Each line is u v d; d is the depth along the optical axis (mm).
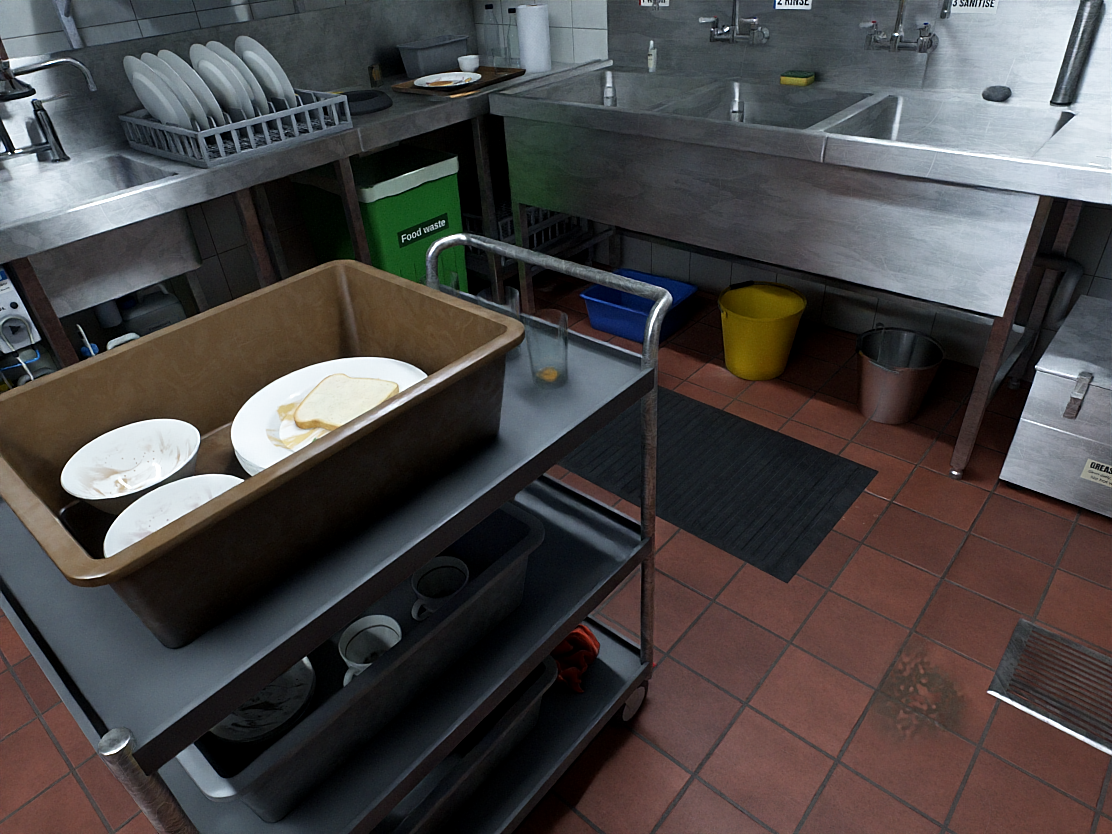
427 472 883
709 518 2019
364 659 1071
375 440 786
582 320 3036
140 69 2039
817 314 2869
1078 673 1561
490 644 1095
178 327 949
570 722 1345
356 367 1041
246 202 2122
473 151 3603
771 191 2037
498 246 1253
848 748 1463
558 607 1144
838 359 2659
